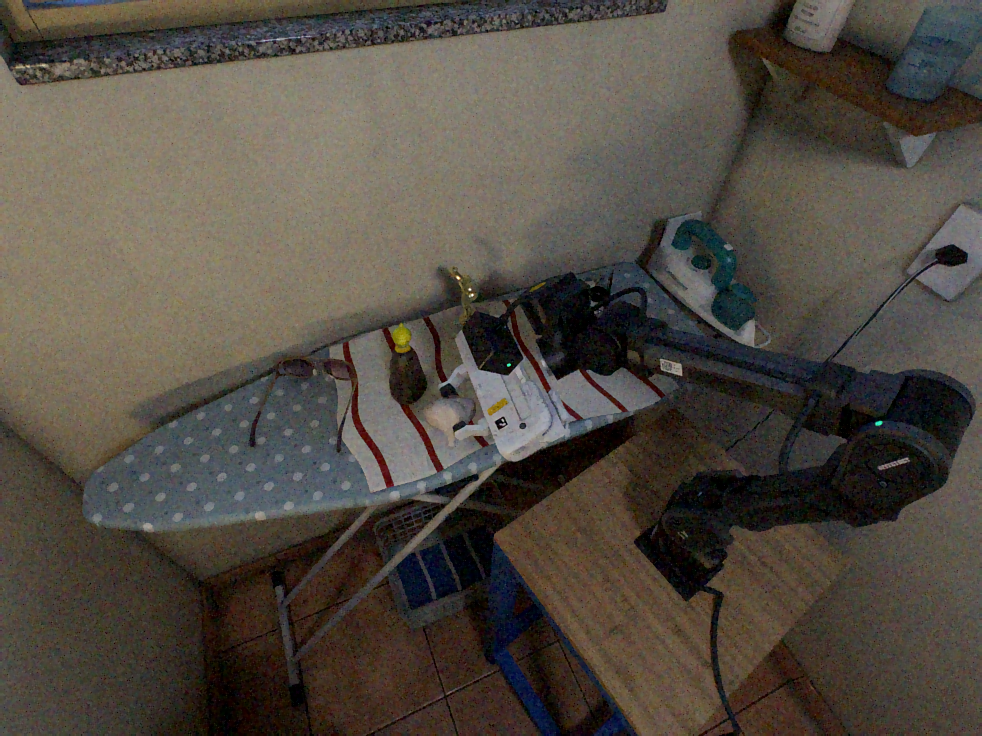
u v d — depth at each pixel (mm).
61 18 544
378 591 1449
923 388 396
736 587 707
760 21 832
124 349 791
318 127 674
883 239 820
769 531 760
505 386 639
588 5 697
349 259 840
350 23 618
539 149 836
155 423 922
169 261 721
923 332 805
